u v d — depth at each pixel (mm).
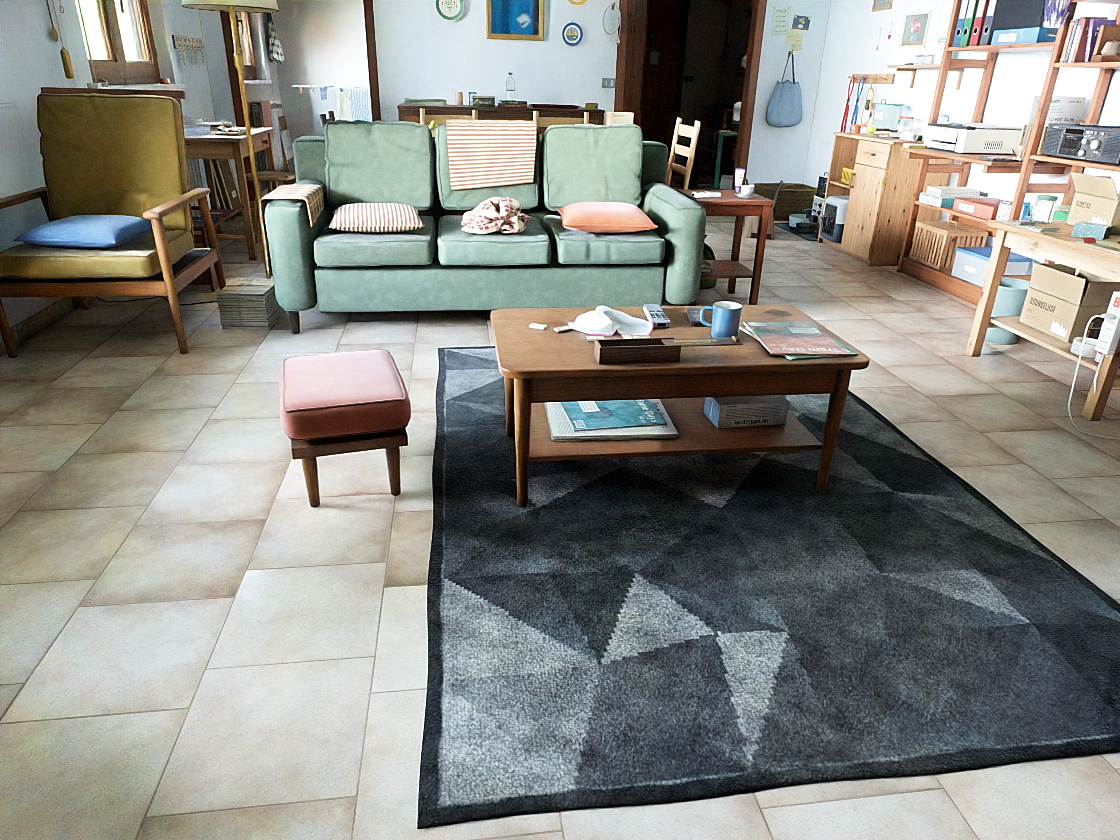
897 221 4842
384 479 2203
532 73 6111
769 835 1195
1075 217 3074
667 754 1327
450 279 3351
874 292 4332
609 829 1197
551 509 2066
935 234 4466
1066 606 1735
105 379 2846
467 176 3631
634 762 1309
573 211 3377
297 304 3277
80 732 1344
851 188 5098
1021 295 3388
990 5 3942
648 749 1335
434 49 5941
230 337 3324
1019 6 3925
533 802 1231
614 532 1970
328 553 1860
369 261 3222
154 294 2997
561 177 3721
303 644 1564
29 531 1914
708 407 2286
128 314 3591
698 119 9813
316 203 3319
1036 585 1805
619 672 1507
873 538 1974
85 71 3842
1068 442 2555
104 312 3610
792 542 1948
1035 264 3127
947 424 2664
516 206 3365
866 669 1531
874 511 2099
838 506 2118
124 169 3258
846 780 1293
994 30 3956
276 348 3209
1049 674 1532
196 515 2001
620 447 2096
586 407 2284
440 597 1707
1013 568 1867
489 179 3648
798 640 1606
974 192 4411
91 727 1354
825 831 1203
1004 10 3922
